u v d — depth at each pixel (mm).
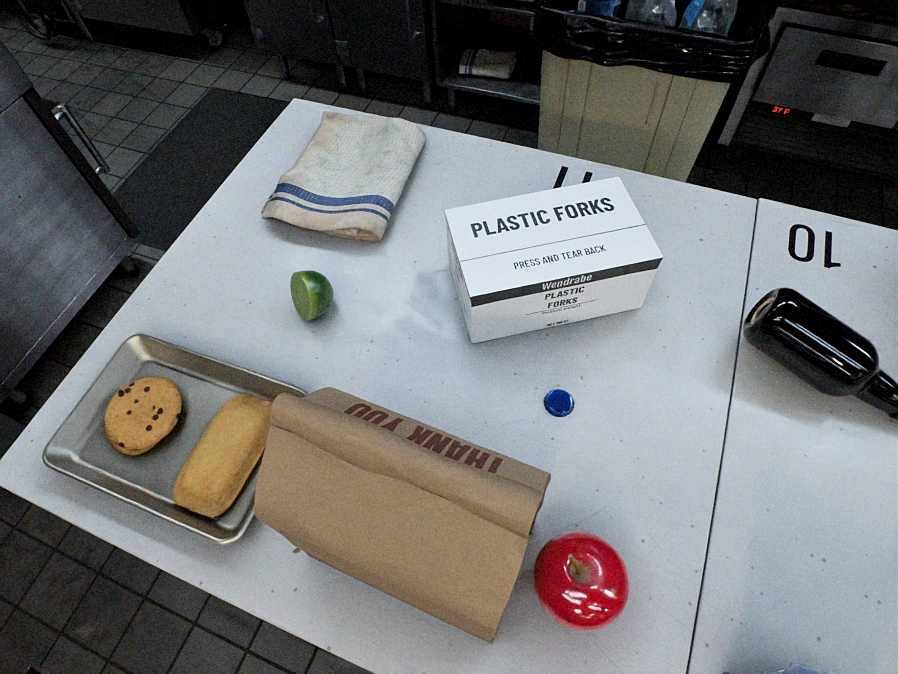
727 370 585
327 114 793
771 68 1654
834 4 1479
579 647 458
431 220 720
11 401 1641
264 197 759
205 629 1345
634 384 582
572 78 1463
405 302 653
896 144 1907
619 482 529
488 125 2277
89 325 1852
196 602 1378
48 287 1611
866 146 1748
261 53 2654
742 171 2065
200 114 2421
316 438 350
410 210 731
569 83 1479
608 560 434
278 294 670
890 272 639
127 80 2606
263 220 736
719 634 457
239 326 648
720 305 628
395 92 2428
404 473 334
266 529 524
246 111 2412
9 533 1492
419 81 2461
